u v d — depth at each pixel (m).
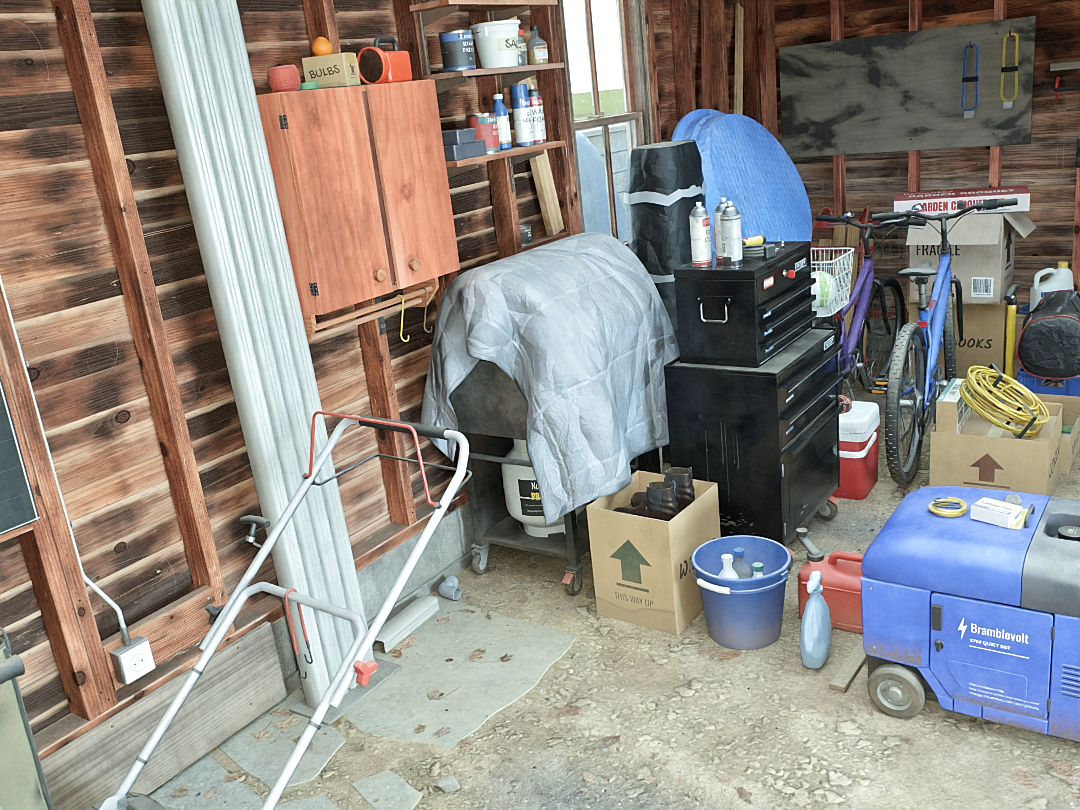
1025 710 2.438
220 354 2.871
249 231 2.641
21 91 2.342
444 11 3.224
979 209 4.400
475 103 3.718
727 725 2.694
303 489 2.540
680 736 2.673
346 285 2.825
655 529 3.072
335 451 3.281
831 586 3.049
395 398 3.361
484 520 3.704
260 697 2.954
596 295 3.323
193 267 2.770
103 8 2.489
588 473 3.212
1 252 2.332
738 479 3.374
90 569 2.594
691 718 2.743
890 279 5.160
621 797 2.476
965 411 3.918
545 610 3.400
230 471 2.937
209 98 2.504
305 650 2.898
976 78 4.925
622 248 3.639
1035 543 2.397
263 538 3.061
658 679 2.938
